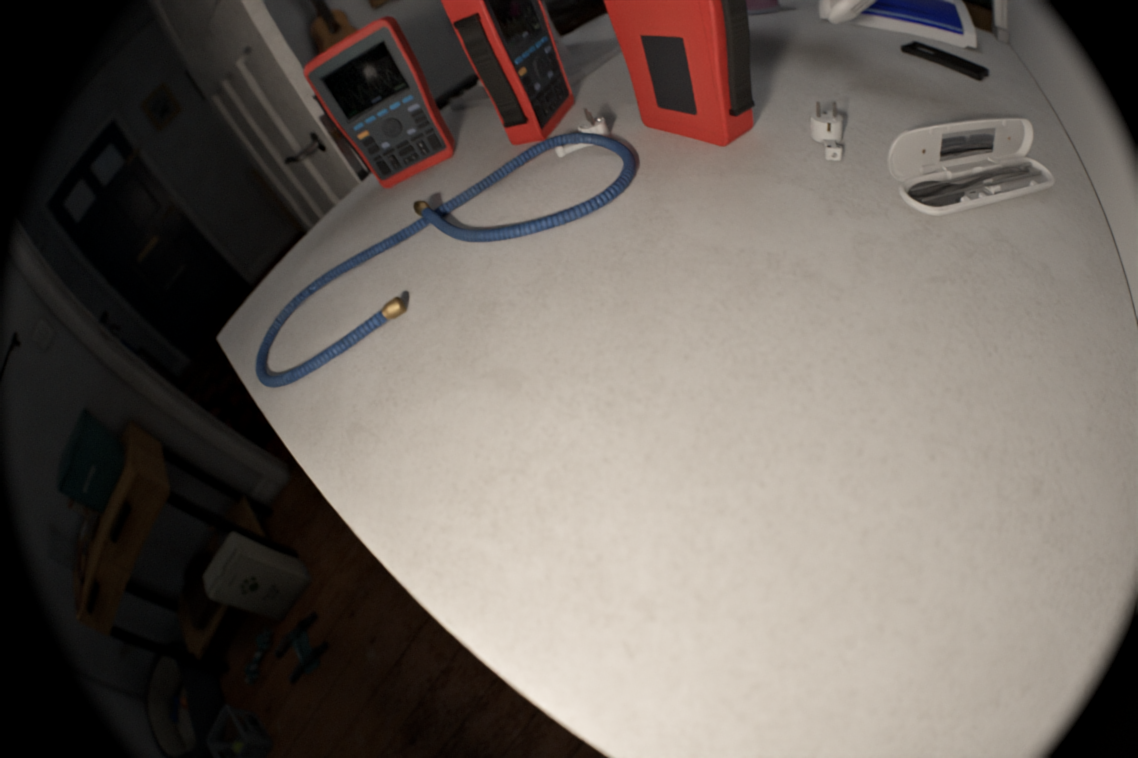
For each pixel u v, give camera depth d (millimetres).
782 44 618
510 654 231
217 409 2223
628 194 446
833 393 262
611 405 308
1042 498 172
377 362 415
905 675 159
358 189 740
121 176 1808
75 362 792
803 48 590
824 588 202
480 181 537
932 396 236
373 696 1055
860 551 206
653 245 388
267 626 1281
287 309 535
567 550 259
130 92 1543
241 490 1491
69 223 1520
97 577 707
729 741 172
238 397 2193
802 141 423
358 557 1353
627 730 190
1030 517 171
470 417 340
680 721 186
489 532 280
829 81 497
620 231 413
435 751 925
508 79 502
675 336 325
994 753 104
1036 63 377
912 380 247
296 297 539
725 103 404
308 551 1426
